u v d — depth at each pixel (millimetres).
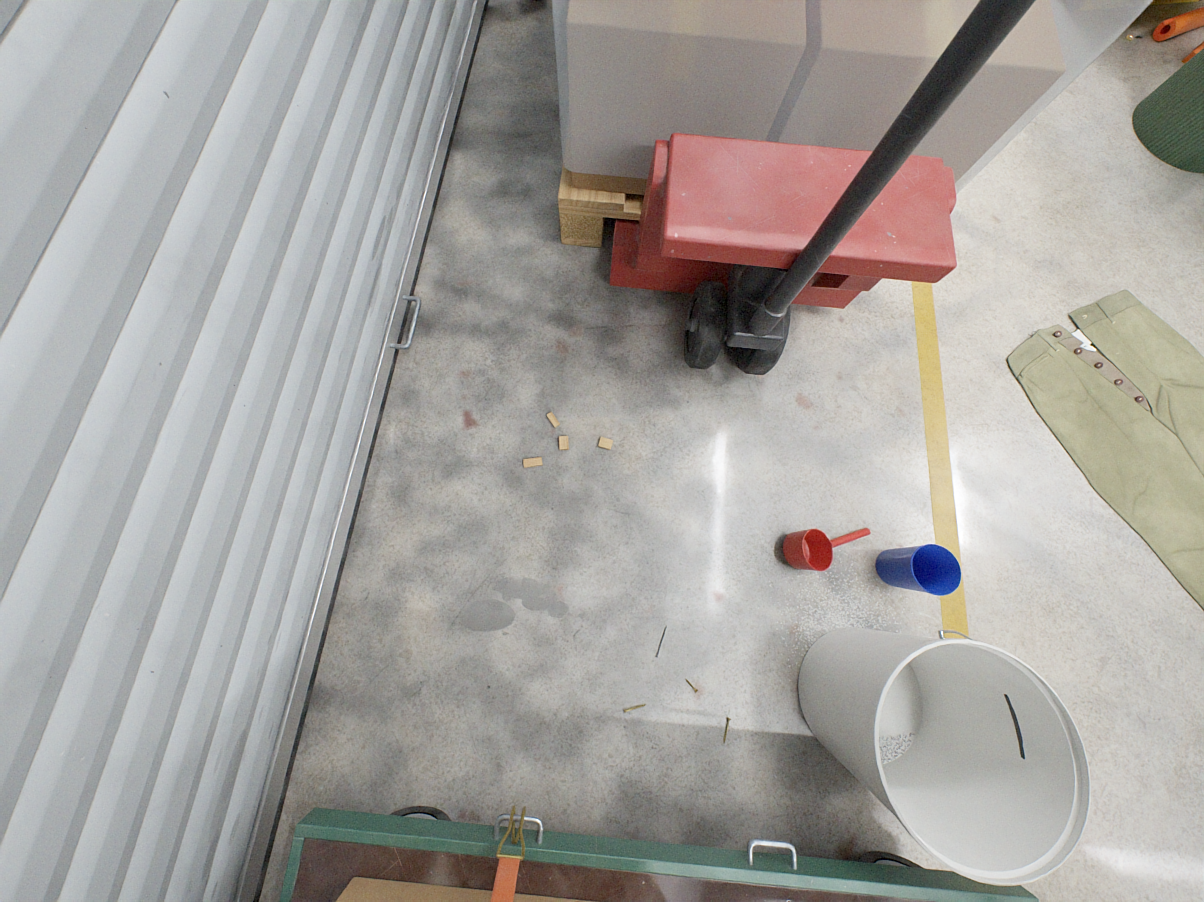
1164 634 839
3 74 320
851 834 748
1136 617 847
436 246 1051
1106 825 756
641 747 779
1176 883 735
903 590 855
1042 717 600
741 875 566
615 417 942
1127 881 735
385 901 526
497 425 934
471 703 794
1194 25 1240
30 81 332
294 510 685
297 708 747
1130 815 760
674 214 587
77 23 355
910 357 988
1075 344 996
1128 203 1110
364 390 845
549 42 1235
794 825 751
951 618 842
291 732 738
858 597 851
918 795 684
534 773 767
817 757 778
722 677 810
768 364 855
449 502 890
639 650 821
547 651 819
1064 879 735
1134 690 813
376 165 798
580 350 983
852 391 965
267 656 664
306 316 673
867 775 595
